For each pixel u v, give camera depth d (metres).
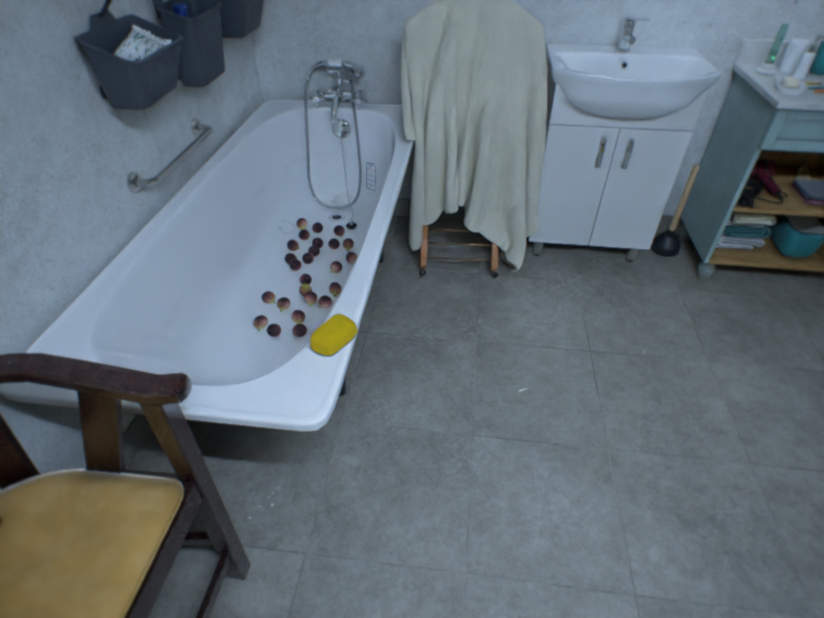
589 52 1.961
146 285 1.423
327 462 1.582
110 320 1.254
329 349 1.107
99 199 1.365
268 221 2.165
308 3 2.068
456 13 1.717
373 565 1.353
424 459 1.590
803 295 2.188
